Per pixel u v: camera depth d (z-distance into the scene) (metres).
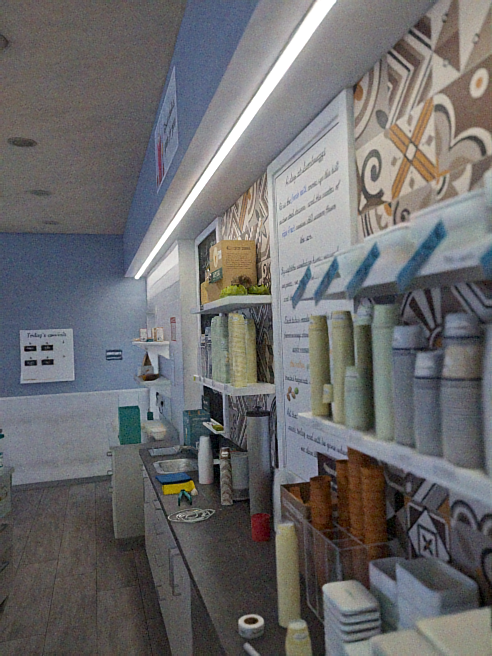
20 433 6.868
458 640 0.883
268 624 1.711
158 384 5.286
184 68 2.424
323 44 1.603
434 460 1.091
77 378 7.067
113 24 2.455
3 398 6.815
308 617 1.743
